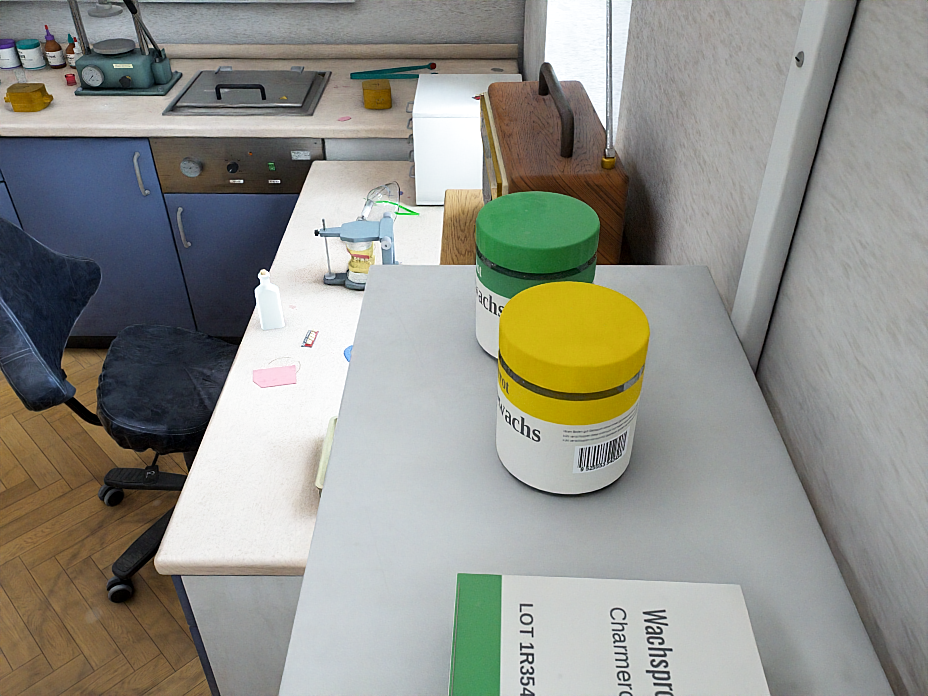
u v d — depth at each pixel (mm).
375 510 353
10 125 2460
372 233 1823
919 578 296
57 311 1935
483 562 331
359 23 2904
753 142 475
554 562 330
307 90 2617
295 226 2146
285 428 1516
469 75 2300
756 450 382
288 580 1300
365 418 401
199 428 1951
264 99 2548
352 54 2934
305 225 2150
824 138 378
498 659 263
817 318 384
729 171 519
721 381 422
